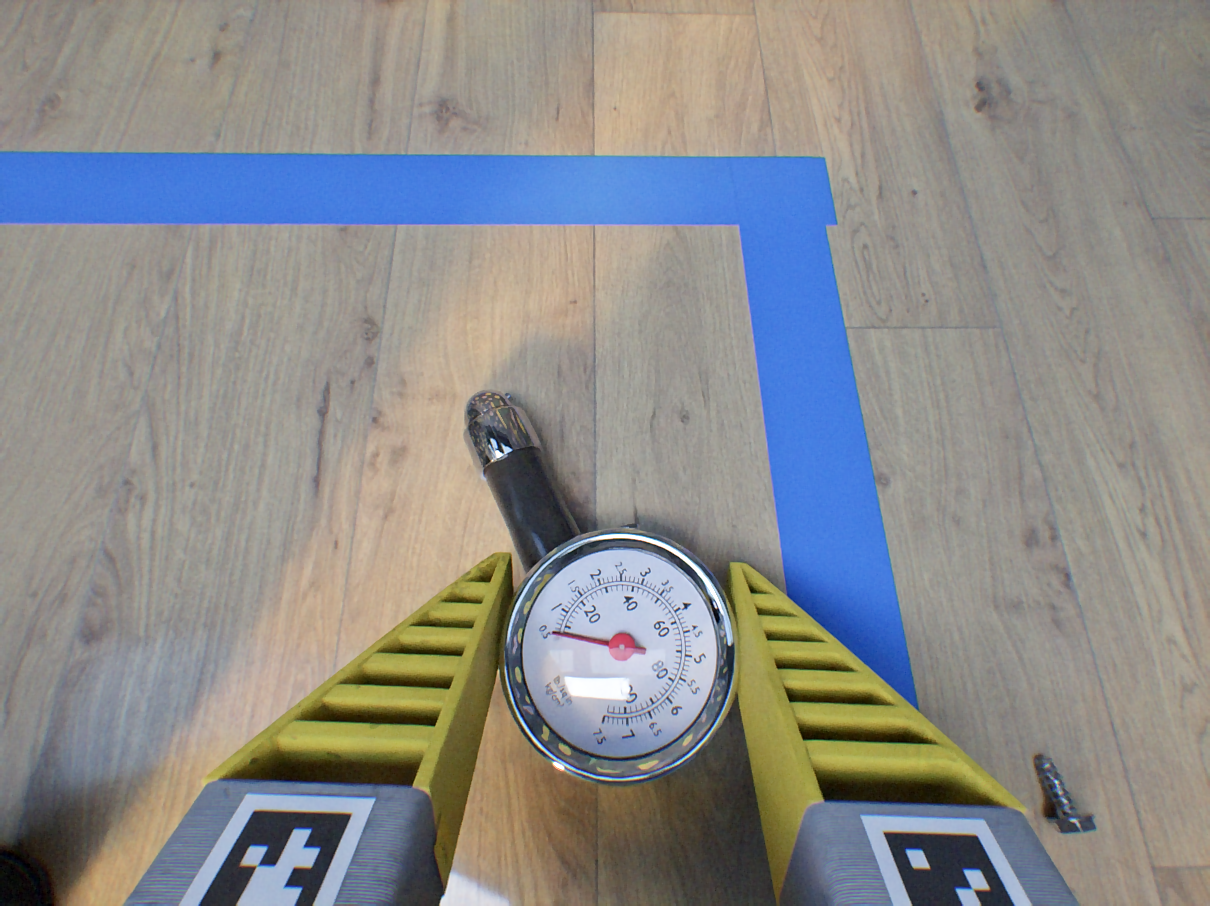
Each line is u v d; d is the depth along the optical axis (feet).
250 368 0.583
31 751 0.462
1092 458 0.582
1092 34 0.801
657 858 0.452
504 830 0.455
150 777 0.459
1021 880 0.244
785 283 0.640
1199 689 0.509
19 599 0.501
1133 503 0.567
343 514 0.536
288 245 0.636
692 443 0.572
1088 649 0.518
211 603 0.505
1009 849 0.255
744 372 0.601
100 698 0.477
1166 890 0.457
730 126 0.719
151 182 0.658
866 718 0.322
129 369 0.578
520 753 0.474
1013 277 0.655
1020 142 0.726
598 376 0.594
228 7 0.760
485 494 0.547
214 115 0.696
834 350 0.613
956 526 0.553
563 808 0.462
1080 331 0.633
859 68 0.762
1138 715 0.500
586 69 0.744
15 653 0.486
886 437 0.582
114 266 0.619
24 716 0.471
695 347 0.609
